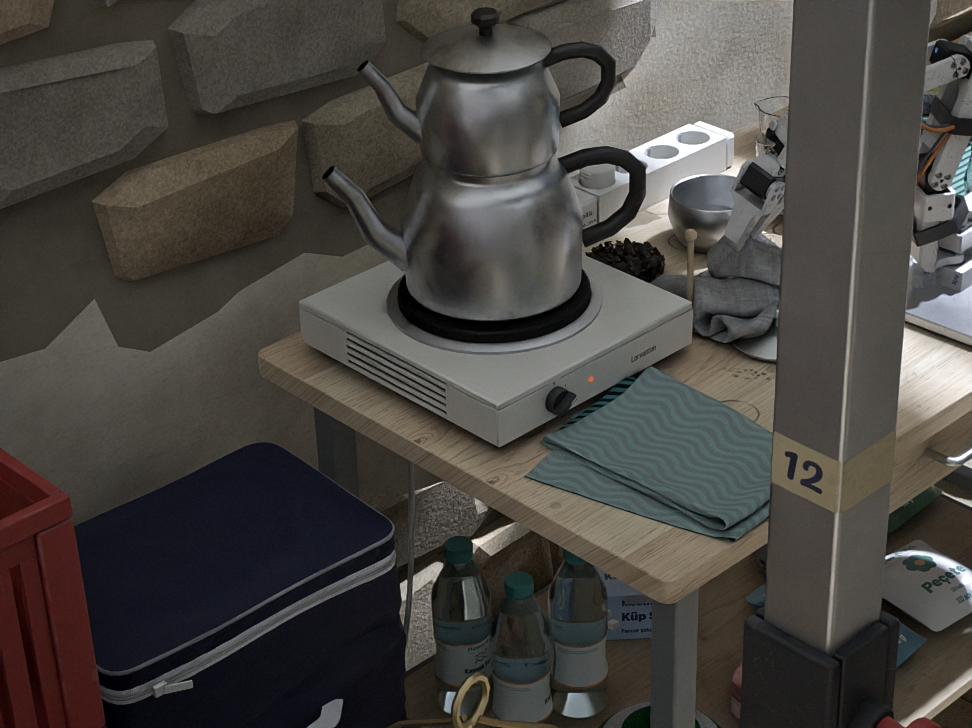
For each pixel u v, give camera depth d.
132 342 2.027
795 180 0.844
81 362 1.988
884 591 2.351
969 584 2.337
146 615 1.764
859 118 0.807
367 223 1.910
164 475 2.123
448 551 2.136
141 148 1.949
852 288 0.844
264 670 1.814
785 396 0.896
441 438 1.883
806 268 0.858
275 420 2.210
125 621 1.758
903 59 0.808
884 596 2.349
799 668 0.947
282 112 2.076
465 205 1.859
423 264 1.901
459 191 1.864
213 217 2.037
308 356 2.020
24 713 1.454
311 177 2.134
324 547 1.847
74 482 2.038
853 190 0.823
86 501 2.059
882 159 0.823
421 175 1.901
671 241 2.209
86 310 1.986
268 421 2.203
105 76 1.883
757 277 2.014
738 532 1.728
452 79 1.826
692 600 1.772
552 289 1.906
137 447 2.081
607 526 1.754
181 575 1.814
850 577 0.927
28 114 1.839
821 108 0.819
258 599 1.787
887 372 0.885
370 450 2.330
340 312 1.974
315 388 1.968
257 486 1.930
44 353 1.952
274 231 2.109
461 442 1.876
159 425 2.091
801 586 0.935
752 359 1.989
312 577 1.815
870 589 0.944
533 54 1.827
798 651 0.945
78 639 1.459
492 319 1.899
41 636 1.440
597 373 1.906
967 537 2.486
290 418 2.225
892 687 0.979
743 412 1.906
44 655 1.448
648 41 2.405
